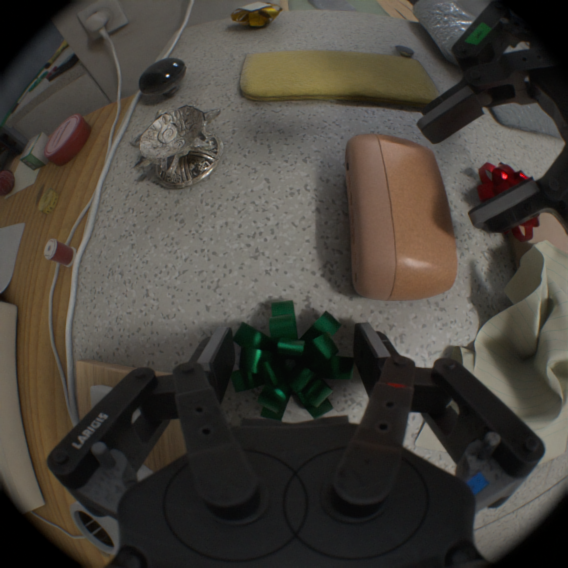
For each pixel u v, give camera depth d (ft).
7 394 0.712
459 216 0.498
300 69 0.604
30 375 0.841
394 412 0.195
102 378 0.427
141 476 0.358
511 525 0.289
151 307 0.511
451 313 0.458
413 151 0.409
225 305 0.499
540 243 0.391
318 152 0.556
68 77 0.979
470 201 0.503
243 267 0.512
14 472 0.537
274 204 0.535
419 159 0.405
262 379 0.420
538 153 0.521
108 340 0.504
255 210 0.536
